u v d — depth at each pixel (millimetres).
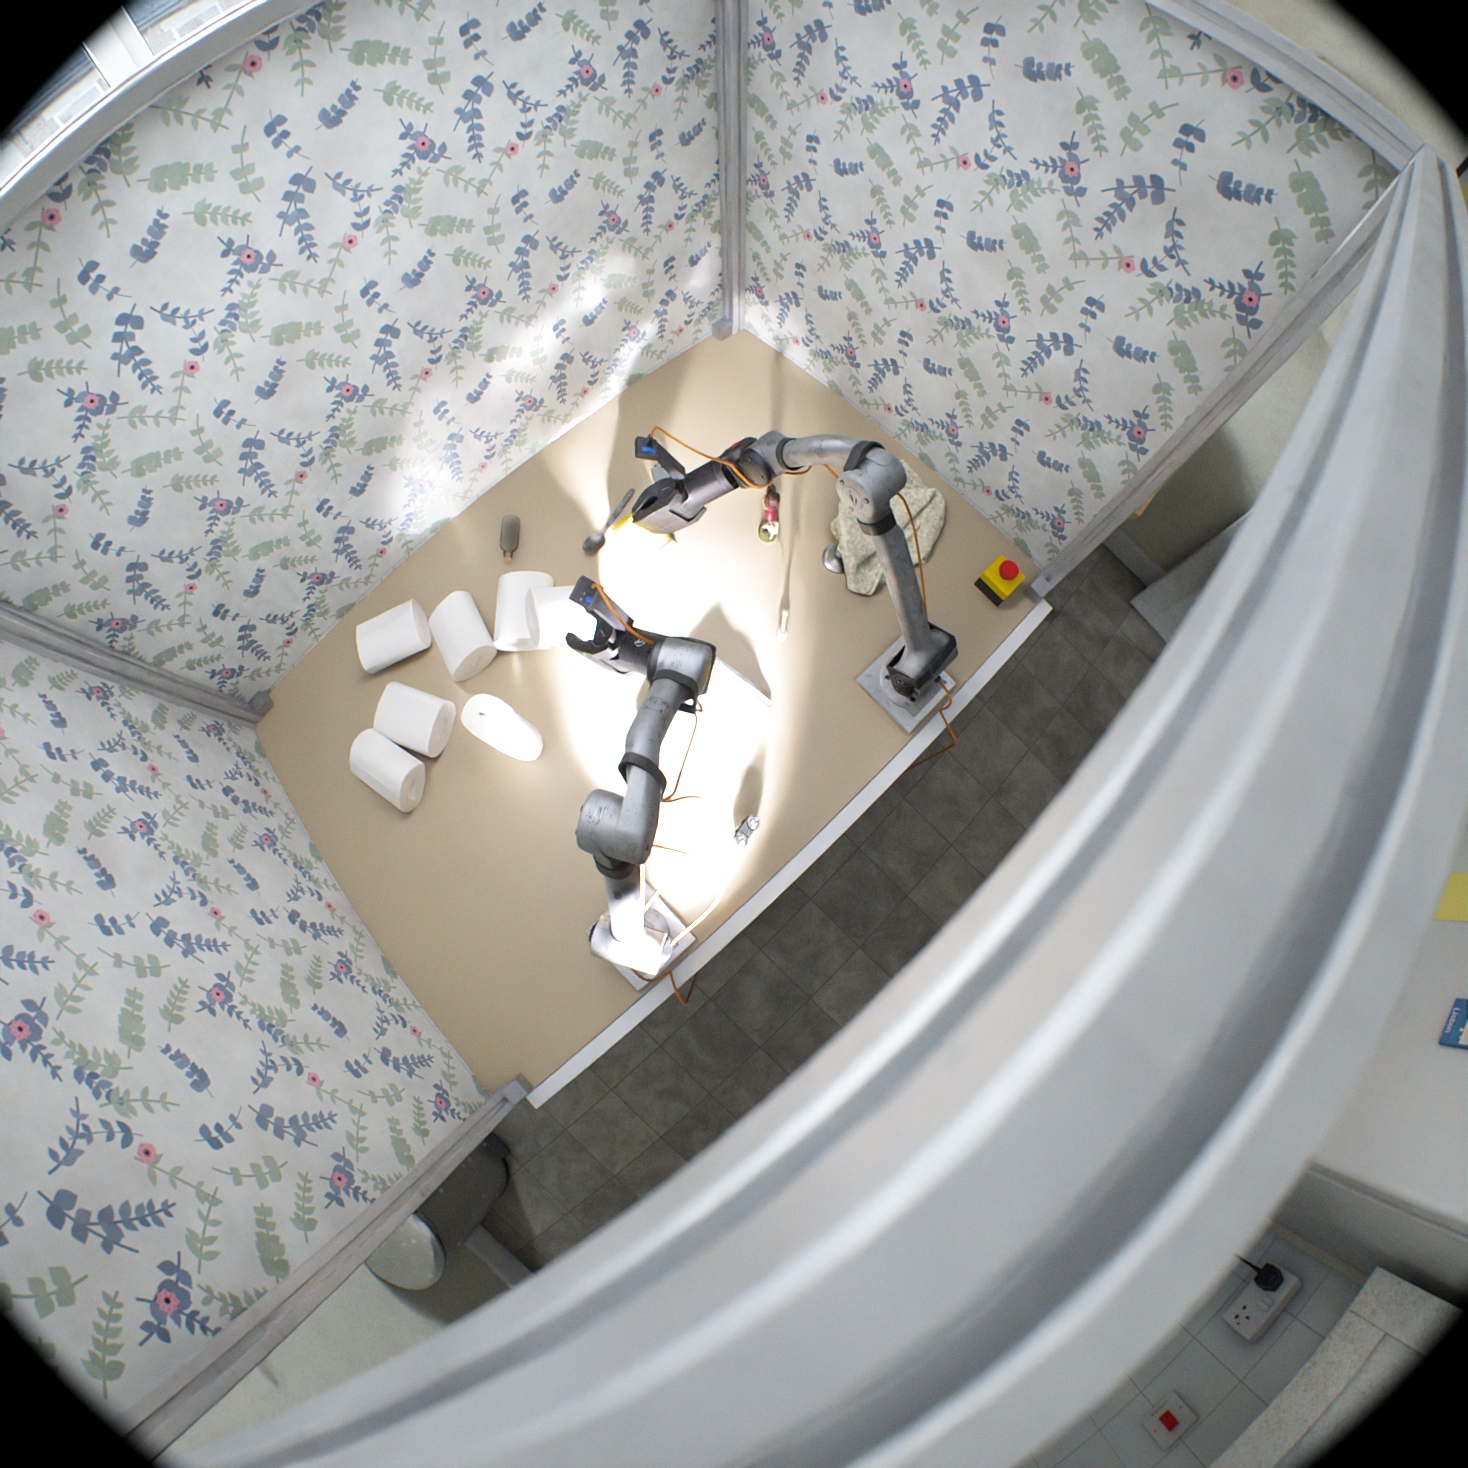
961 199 646
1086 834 67
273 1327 265
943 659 920
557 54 511
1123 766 70
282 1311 289
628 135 699
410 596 1122
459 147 555
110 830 532
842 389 1204
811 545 1137
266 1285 314
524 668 1082
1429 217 93
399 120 468
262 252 486
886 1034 64
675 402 1226
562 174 696
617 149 712
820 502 1160
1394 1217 273
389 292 672
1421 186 109
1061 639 2011
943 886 1817
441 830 1012
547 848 1006
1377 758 51
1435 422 57
